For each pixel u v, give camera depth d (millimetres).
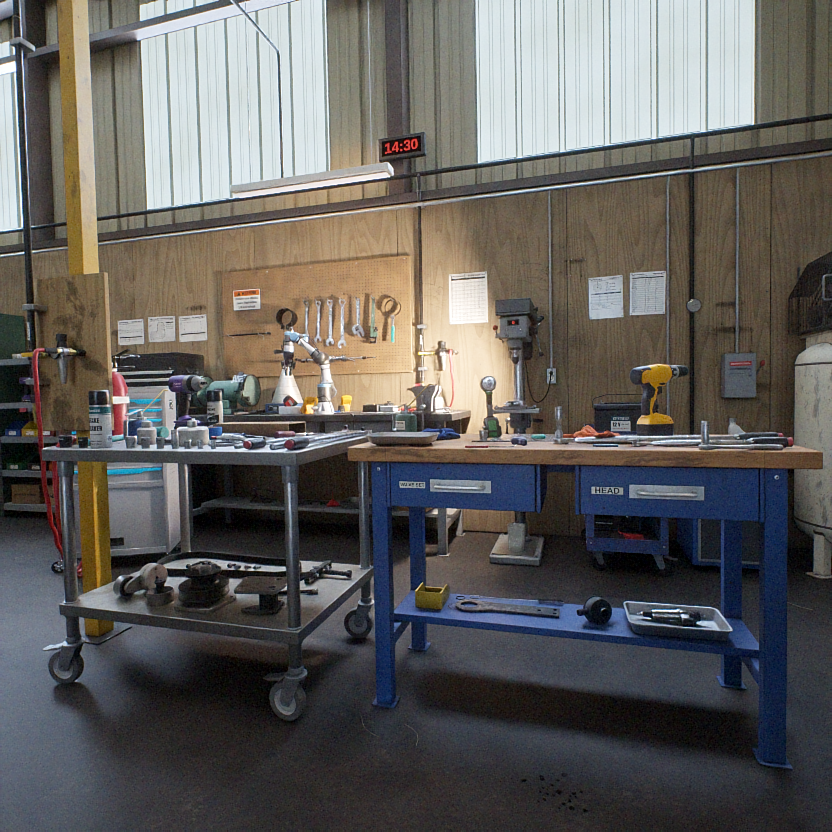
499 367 3866
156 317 4685
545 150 3910
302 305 4258
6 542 3949
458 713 1731
